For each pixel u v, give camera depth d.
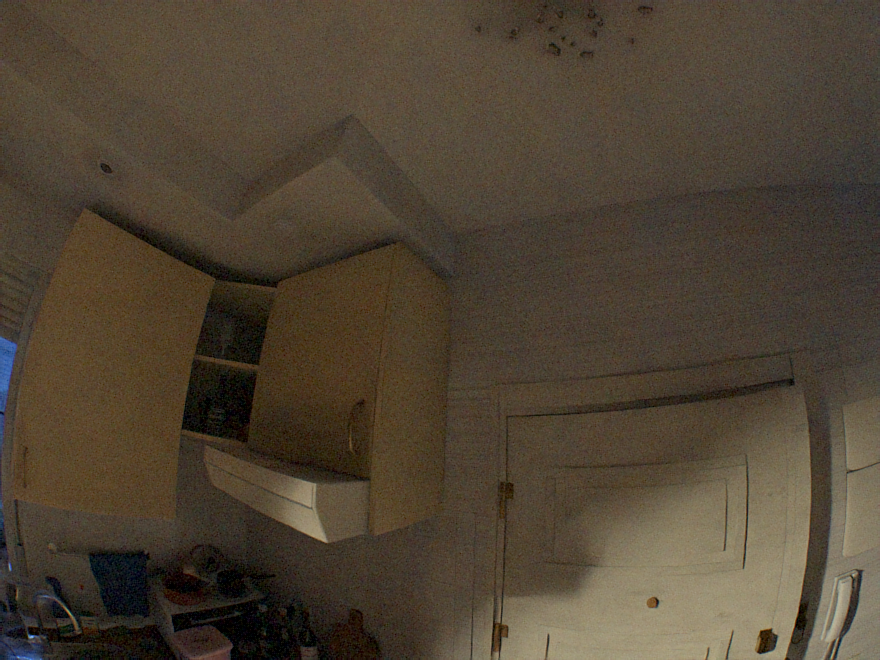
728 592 0.447
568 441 0.807
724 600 0.443
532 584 0.703
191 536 0.921
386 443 0.711
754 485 0.522
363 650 0.743
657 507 0.628
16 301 0.415
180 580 0.707
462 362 1.042
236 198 0.848
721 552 0.503
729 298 0.750
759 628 0.351
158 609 0.551
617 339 0.862
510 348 0.990
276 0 0.379
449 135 0.788
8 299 0.377
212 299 1.171
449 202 1.055
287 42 0.483
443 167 0.903
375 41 0.520
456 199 1.040
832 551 0.365
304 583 0.976
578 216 1.047
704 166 0.775
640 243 0.922
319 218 0.856
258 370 0.981
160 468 0.704
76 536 0.437
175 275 0.858
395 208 0.864
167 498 0.694
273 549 1.096
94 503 0.447
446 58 0.571
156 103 0.514
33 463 0.291
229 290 1.087
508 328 1.016
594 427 0.785
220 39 0.422
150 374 0.741
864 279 0.529
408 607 0.802
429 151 0.843
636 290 0.883
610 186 0.930
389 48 0.540
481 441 0.925
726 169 0.761
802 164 0.631
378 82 0.623
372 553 0.922
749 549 0.467
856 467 0.404
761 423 0.561
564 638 0.594
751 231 0.766
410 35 0.513
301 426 0.805
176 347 0.846
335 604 0.894
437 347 1.003
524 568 0.732
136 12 0.249
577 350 0.902
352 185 0.737
